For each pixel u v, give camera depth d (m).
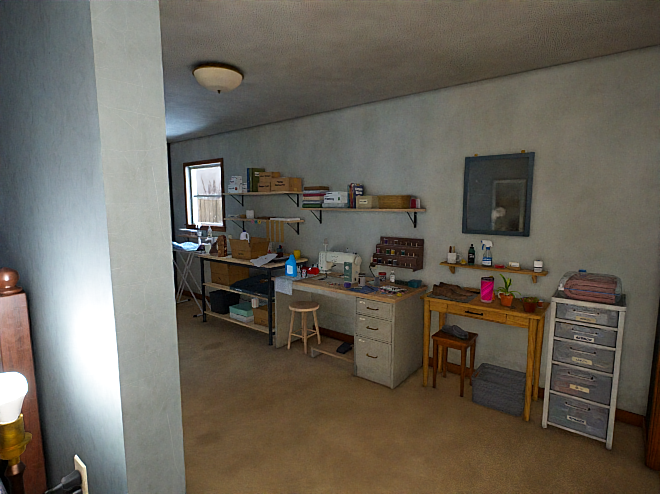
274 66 2.536
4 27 0.943
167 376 0.769
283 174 4.271
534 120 2.637
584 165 2.480
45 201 0.871
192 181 5.606
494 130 2.809
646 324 2.360
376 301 2.935
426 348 2.910
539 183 2.657
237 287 4.276
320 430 2.395
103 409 0.762
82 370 0.823
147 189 0.707
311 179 4.011
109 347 0.707
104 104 0.638
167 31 2.019
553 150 2.583
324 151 3.860
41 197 0.888
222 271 4.383
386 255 3.357
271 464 2.083
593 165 2.450
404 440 2.293
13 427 0.655
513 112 2.716
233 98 3.308
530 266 2.747
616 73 2.330
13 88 0.947
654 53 2.211
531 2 1.729
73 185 0.742
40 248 0.937
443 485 1.927
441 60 2.431
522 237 2.761
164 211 0.737
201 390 2.908
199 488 1.908
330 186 3.856
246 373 3.198
